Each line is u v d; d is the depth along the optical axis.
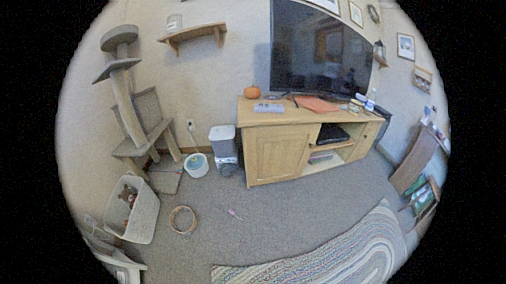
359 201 0.534
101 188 0.215
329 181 0.754
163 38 0.340
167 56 0.527
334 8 0.342
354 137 0.679
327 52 0.441
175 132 0.907
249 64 0.687
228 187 0.768
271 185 0.781
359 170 0.783
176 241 0.383
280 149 0.539
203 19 0.428
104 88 0.265
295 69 0.505
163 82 0.634
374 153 0.940
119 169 0.448
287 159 0.593
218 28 0.435
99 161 0.254
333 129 0.737
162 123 0.683
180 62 0.585
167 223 0.467
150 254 0.228
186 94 0.737
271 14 0.318
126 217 0.329
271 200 0.680
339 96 0.620
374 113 0.592
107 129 0.355
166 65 0.566
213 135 0.752
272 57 0.461
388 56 0.450
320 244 0.379
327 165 0.793
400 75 0.389
